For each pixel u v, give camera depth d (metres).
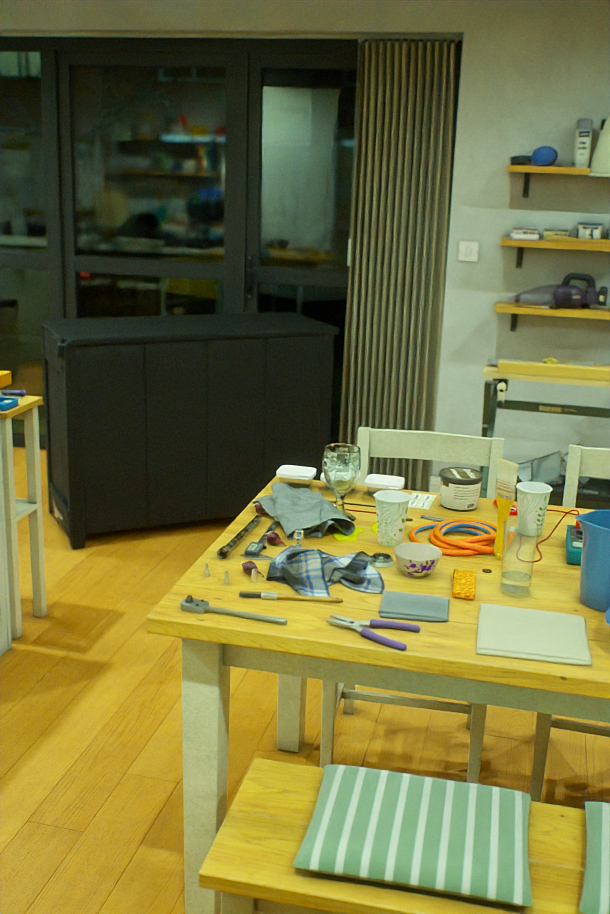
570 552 2.124
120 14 4.520
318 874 1.618
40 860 2.292
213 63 4.712
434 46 4.362
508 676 1.690
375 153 4.441
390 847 1.618
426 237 4.507
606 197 4.247
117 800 2.515
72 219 5.083
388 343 4.660
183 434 4.160
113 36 4.630
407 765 2.704
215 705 1.901
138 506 4.163
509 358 4.523
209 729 1.919
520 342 4.493
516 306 4.279
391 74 4.384
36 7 4.600
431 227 4.557
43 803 2.493
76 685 3.052
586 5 4.072
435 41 4.446
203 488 4.266
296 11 4.340
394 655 1.730
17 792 2.532
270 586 1.971
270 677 3.140
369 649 1.738
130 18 4.514
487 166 4.326
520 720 2.945
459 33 4.244
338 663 1.846
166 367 4.050
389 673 1.826
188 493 4.243
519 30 4.154
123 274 5.113
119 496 4.115
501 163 4.309
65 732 2.802
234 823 1.735
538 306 4.261
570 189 4.272
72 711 2.909
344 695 2.691
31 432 3.305
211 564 2.068
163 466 4.161
